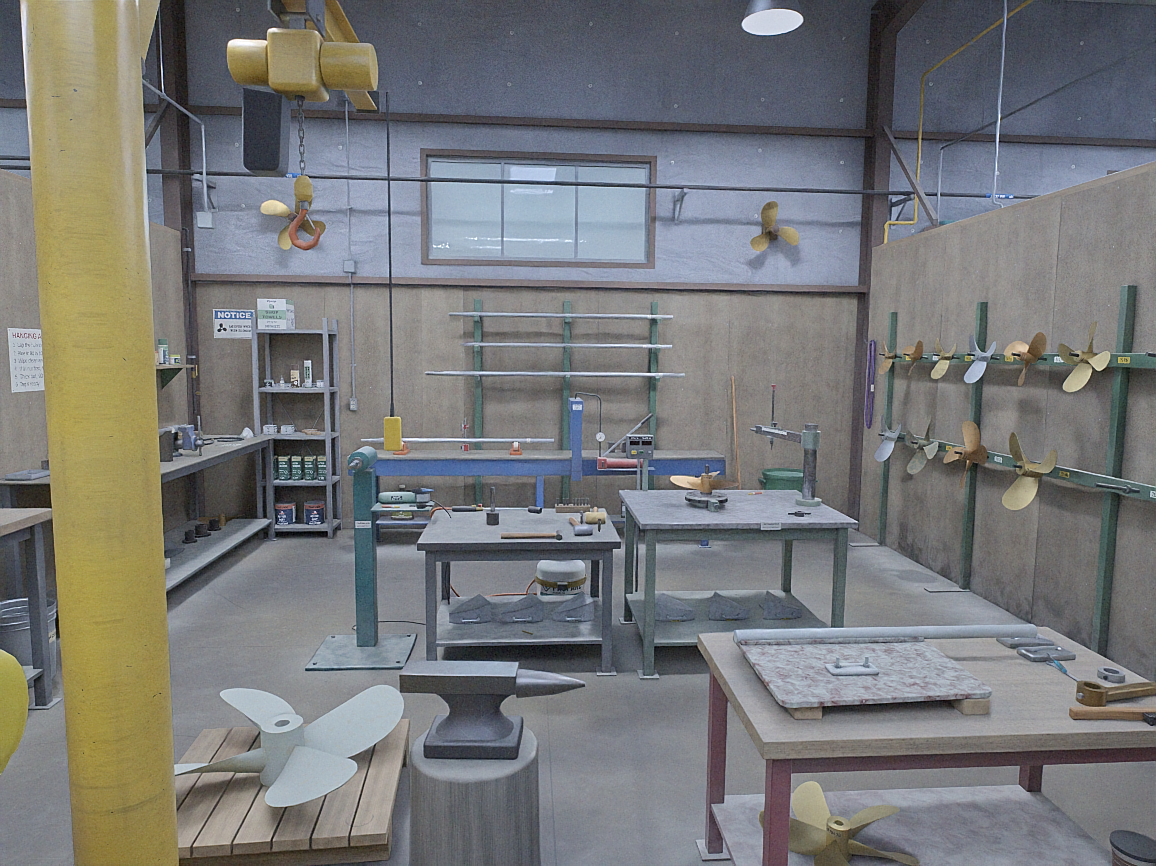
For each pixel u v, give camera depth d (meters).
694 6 6.706
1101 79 7.058
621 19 6.666
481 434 6.891
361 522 4.054
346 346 6.765
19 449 4.332
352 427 6.843
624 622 4.583
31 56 1.446
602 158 6.772
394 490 6.931
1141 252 3.820
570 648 4.190
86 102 1.460
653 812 2.697
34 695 3.552
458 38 6.576
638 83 6.733
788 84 6.839
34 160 1.471
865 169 6.958
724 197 6.898
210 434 6.751
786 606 4.154
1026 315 4.699
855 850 2.158
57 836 2.528
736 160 6.883
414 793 2.050
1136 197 3.853
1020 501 4.359
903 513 6.227
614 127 6.710
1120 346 3.887
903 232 7.066
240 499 6.830
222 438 6.153
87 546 1.534
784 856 1.851
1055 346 4.440
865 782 2.902
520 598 4.476
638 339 6.965
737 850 2.218
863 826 2.228
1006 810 2.429
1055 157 7.104
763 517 3.872
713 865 2.421
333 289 6.706
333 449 6.849
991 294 5.055
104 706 1.572
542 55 6.648
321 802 2.517
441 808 1.980
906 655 2.161
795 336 7.077
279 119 2.921
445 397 6.880
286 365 6.741
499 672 2.089
